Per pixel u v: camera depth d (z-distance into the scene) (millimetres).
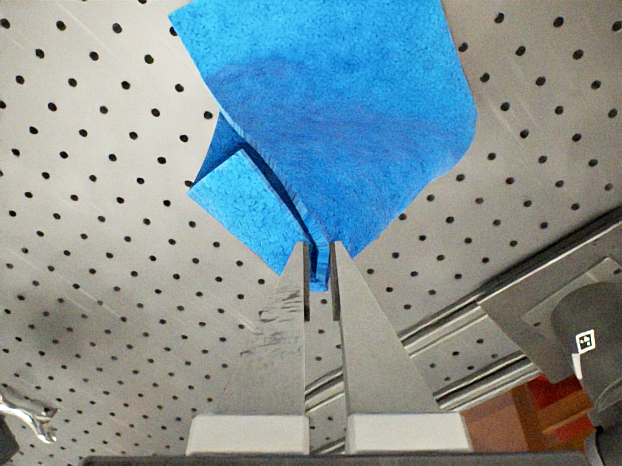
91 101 334
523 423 1014
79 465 100
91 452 571
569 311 362
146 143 350
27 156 359
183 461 100
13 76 326
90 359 480
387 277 408
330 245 180
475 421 1970
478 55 307
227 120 261
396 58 290
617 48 301
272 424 120
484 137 337
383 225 217
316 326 442
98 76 324
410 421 120
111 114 339
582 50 302
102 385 502
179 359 475
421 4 268
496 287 382
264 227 187
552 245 384
